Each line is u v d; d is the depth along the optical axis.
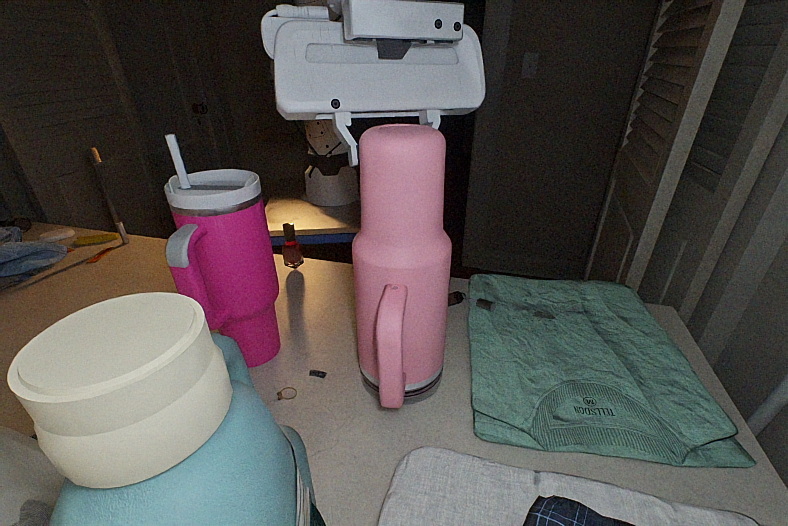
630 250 0.838
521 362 0.470
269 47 0.323
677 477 0.361
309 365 0.485
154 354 0.124
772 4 0.649
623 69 1.814
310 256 2.616
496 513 0.291
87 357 0.122
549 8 1.771
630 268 0.820
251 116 2.393
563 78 1.890
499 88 1.958
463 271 2.452
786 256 0.671
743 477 0.361
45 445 0.122
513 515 0.290
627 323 0.528
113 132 1.406
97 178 1.360
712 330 0.795
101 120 1.367
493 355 0.480
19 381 0.116
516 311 0.558
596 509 0.294
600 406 0.421
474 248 2.425
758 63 0.689
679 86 0.763
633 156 0.982
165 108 1.957
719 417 0.396
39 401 0.110
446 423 0.411
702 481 0.357
